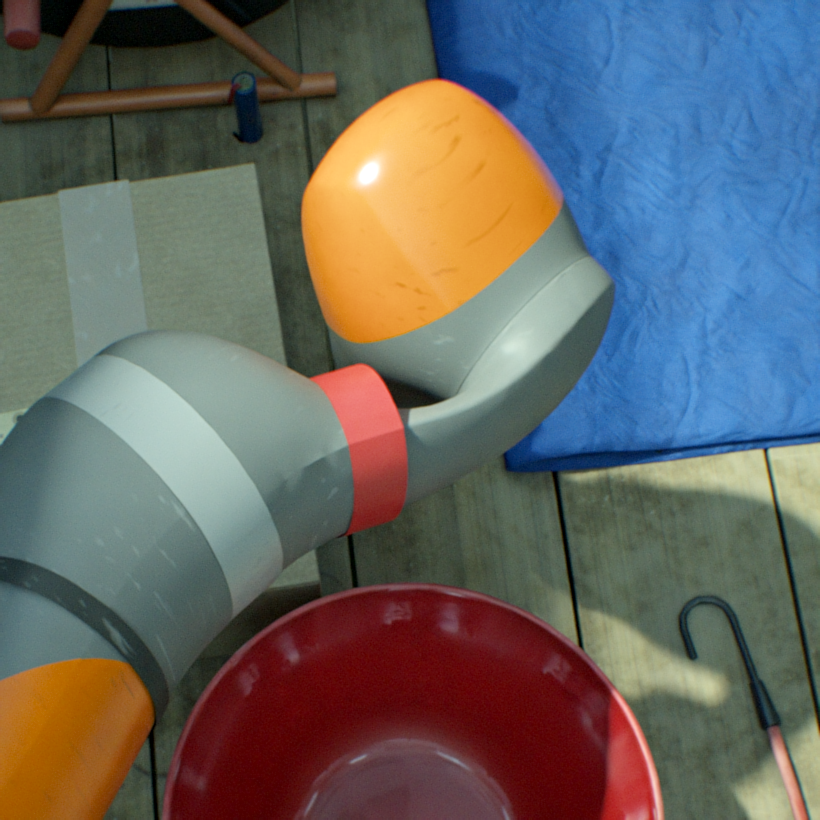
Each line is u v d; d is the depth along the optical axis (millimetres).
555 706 972
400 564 1098
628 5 1220
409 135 730
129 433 675
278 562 722
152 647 665
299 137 1207
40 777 616
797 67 1195
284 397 699
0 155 1218
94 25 1117
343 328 787
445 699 1027
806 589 1075
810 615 1069
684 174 1172
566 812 996
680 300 1138
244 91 1146
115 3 1140
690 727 1050
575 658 921
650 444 1102
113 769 654
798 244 1149
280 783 1030
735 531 1090
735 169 1171
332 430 708
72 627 638
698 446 1109
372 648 992
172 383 688
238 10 1151
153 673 666
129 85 1230
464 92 750
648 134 1185
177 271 1032
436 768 1047
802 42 1201
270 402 694
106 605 649
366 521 749
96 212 1048
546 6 1213
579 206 1150
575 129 1179
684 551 1088
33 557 649
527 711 996
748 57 1200
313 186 754
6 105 1211
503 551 1096
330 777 1048
